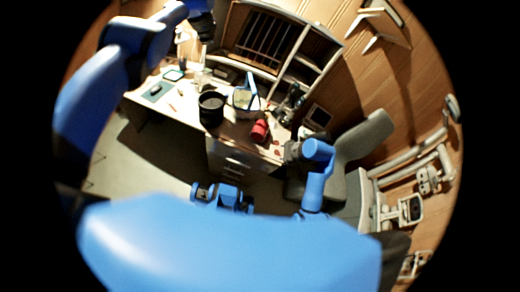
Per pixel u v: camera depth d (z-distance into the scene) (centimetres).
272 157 64.2
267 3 30.2
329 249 5.3
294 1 34.6
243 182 109.7
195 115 60.6
